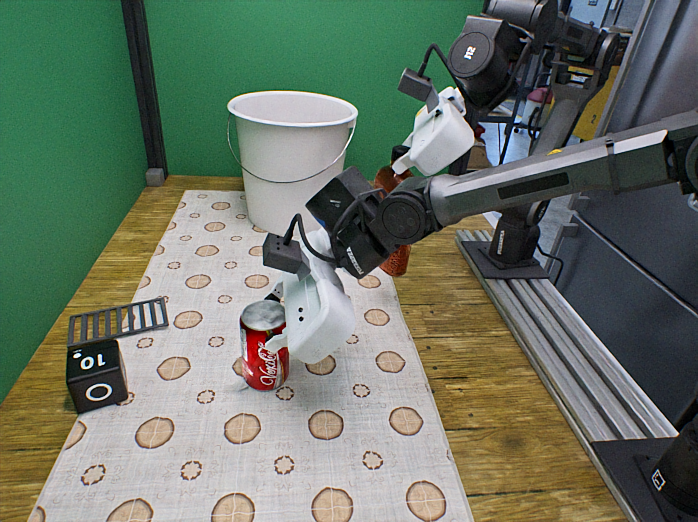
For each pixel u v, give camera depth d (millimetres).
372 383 653
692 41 1132
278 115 1077
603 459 534
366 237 520
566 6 5864
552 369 665
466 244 959
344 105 1014
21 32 616
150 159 1173
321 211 521
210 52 1089
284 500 498
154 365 651
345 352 702
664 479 490
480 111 582
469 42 523
